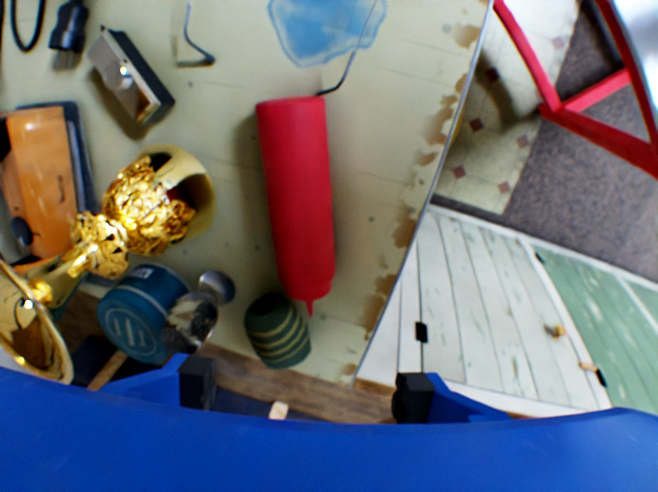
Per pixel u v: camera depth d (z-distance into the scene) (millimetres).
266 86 276
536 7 764
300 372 478
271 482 52
